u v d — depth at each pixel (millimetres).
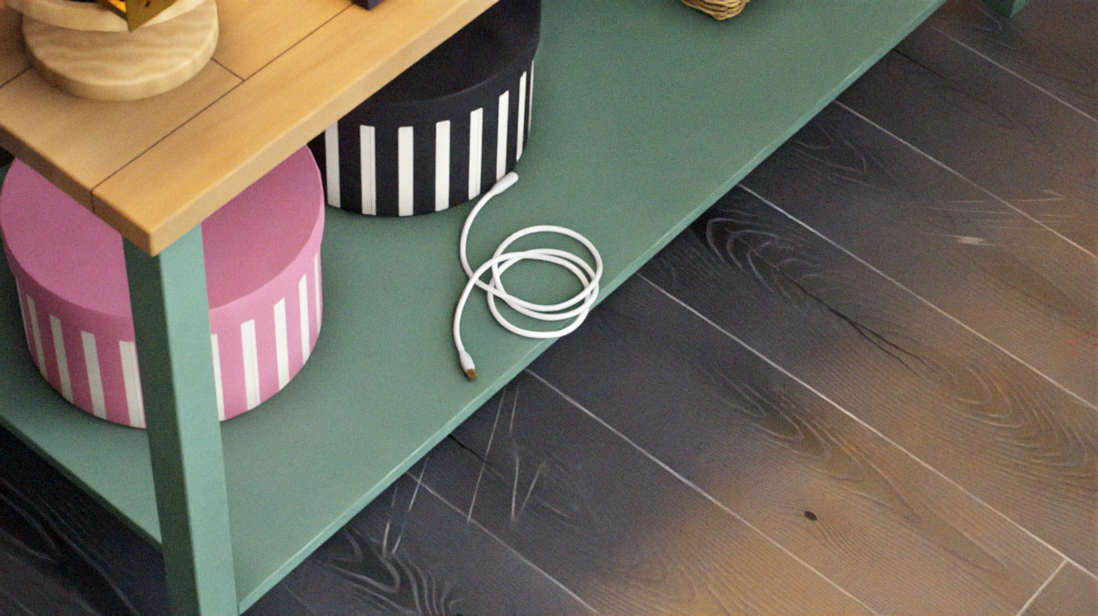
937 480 2613
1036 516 2587
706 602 2499
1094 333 2758
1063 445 2651
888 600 2509
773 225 2847
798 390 2686
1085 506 2598
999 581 2530
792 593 2510
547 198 2626
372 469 2380
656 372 2695
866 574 2529
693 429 2645
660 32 2804
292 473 2373
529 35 2537
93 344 2317
